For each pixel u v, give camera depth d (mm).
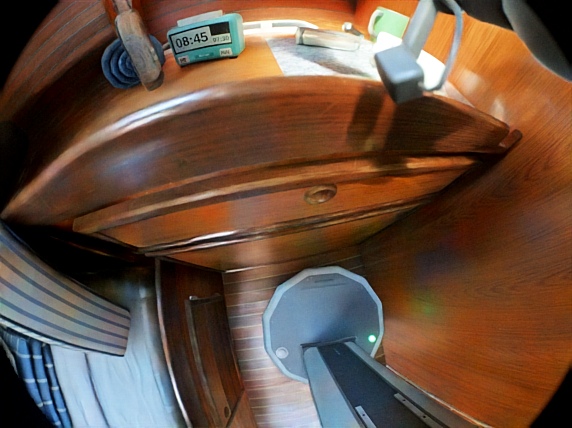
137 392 191
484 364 187
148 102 135
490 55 116
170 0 212
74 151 57
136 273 319
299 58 173
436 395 311
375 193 247
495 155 196
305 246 526
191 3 252
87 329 131
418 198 308
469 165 198
